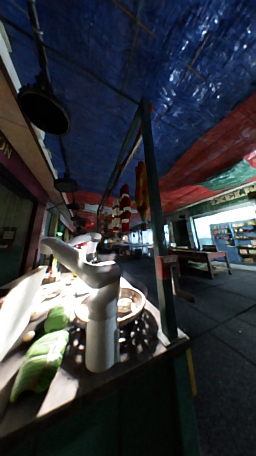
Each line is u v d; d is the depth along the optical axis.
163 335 0.374
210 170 1.871
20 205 2.309
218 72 0.763
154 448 0.274
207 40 0.644
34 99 0.558
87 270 0.342
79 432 0.234
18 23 0.586
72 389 0.245
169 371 0.334
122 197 1.078
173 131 1.179
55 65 0.737
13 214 2.225
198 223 4.737
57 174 1.868
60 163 1.610
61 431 0.226
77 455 0.226
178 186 2.370
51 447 0.216
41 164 1.486
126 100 0.915
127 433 0.262
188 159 1.613
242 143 1.363
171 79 0.787
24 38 0.636
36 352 0.287
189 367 0.343
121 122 1.069
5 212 2.163
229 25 0.593
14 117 0.937
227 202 3.386
